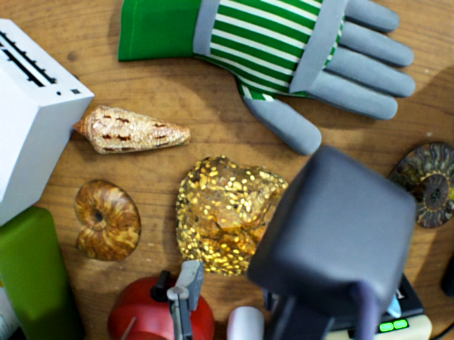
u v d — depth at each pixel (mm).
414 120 255
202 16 203
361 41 215
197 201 267
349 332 205
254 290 320
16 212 270
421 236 285
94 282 343
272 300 162
